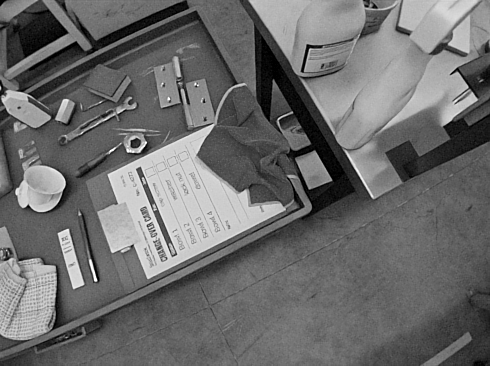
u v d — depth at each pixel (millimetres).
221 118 514
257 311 1227
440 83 468
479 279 1231
